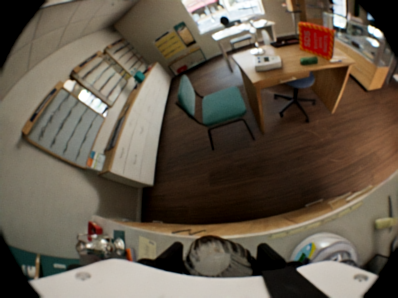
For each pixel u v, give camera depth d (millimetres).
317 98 1082
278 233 224
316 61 487
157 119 2117
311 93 1149
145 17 1614
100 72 1380
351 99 776
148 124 1864
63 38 504
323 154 866
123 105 1850
